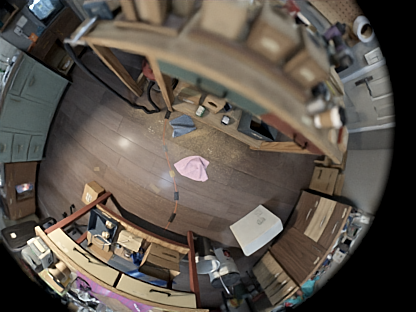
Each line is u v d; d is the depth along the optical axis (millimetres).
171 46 271
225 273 550
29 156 751
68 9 614
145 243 696
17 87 454
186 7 234
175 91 983
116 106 1162
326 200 538
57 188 1009
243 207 1004
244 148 1096
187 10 243
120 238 636
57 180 1027
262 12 159
